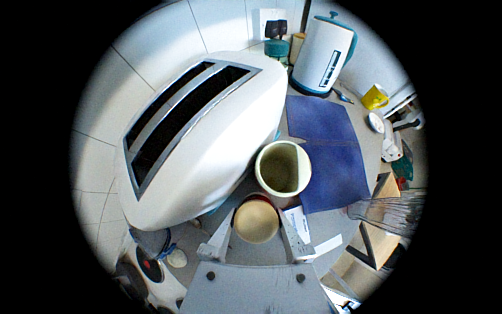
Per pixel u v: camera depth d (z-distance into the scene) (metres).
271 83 0.066
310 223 0.189
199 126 0.060
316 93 0.267
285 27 0.159
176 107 0.073
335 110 0.257
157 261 0.193
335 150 0.223
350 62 0.218
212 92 0.093
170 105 0.071
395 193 0.233
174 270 0.175
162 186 0.052
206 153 0.058
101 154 0.090
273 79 0.067
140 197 0.051
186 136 0.060
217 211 0.218
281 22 0.141
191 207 0.079
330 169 0.213
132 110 0.113
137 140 0.067
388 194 0.244
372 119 0.229
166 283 0.170
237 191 0.227
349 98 0.271
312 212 0.187
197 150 0.056
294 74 0.265
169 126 0.079
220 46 0.154
